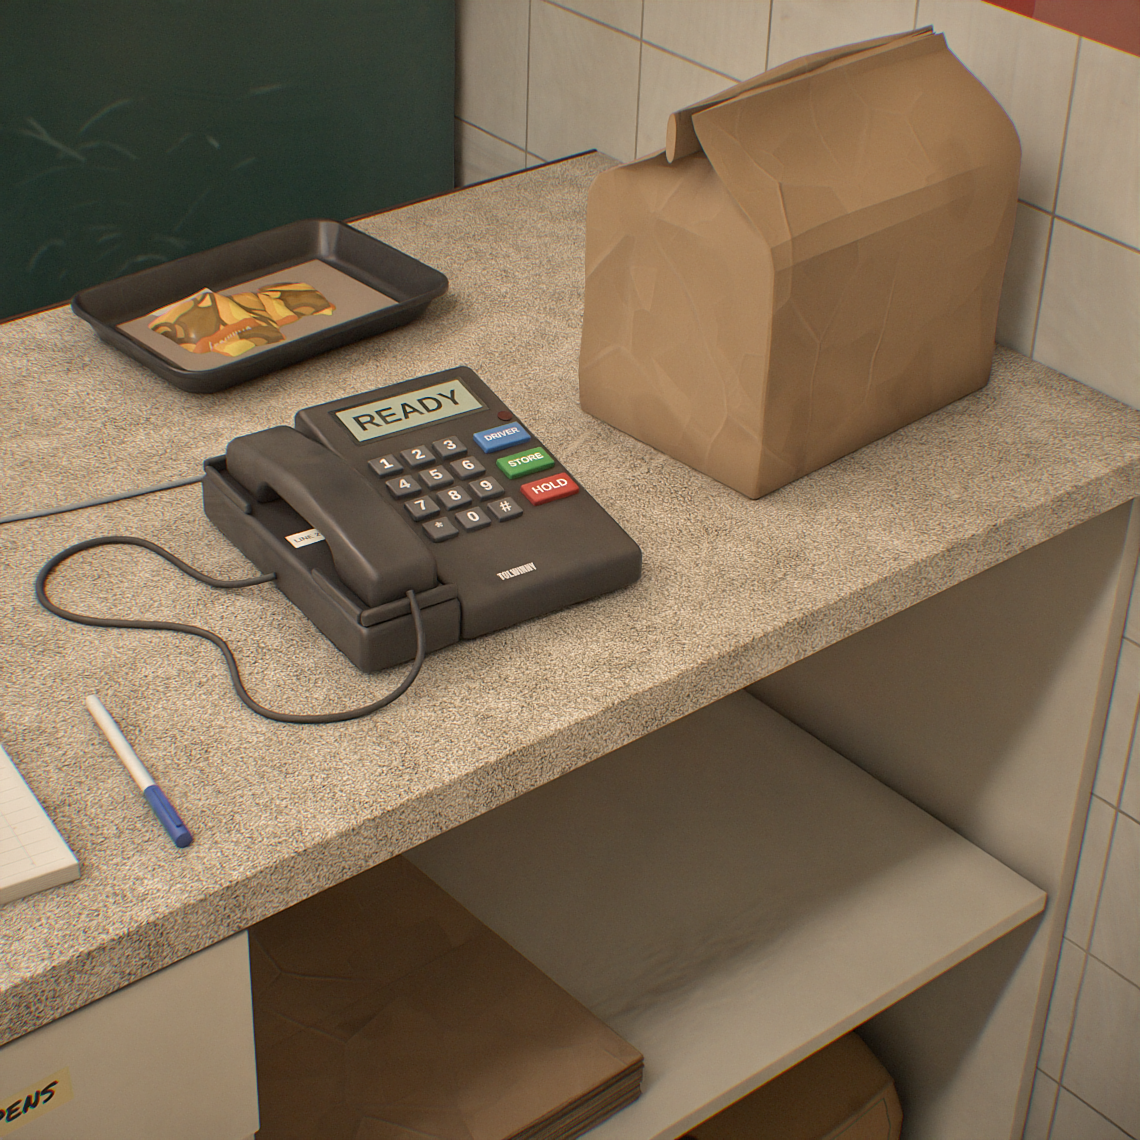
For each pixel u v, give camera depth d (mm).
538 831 1890
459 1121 1542
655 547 1459
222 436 1564
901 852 1882
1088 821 1827
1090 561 1701
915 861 1872
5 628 1356
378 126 2098
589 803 1924
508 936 1778
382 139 2107
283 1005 1633
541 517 1412
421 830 1248
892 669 1917
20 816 1189
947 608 1840
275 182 2048
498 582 1360
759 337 1453
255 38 1966
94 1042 1156
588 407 1603
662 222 1484
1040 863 1852
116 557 1428
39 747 1258
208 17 1925
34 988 1108
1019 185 1666
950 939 1792
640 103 1969
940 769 1911
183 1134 1234
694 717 2034
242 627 1366
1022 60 1625
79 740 1265
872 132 1516
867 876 1854
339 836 1206
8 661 1328
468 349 1687
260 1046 1596
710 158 1430
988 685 1832
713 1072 1660
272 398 1613
